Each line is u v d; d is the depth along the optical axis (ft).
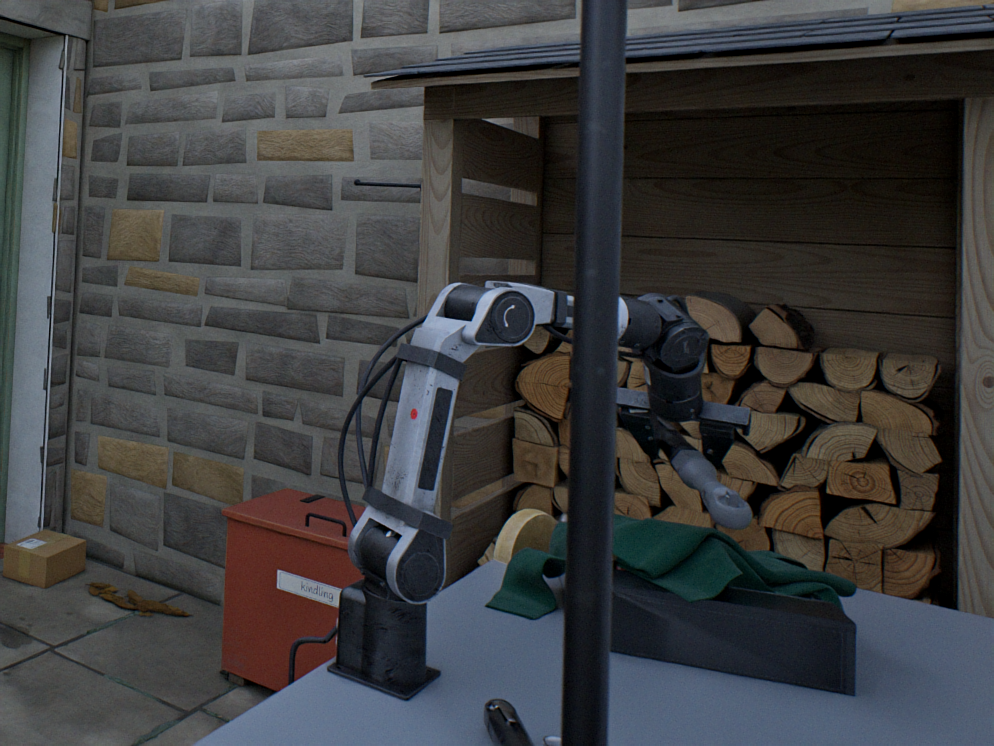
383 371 3.598
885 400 6.431
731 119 7.817
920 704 3.373
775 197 7.589
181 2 11.844
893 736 3.129
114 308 12.242
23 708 8.295
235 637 8.945
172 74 11.854
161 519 11.544
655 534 3.867
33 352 12.525
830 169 7.371
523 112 6.781
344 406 10.079
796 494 6.682
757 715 3.227
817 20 7.113
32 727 7.990
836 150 7.354
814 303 7.383
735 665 3.537
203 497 11.168
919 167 7.028
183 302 11.534
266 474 10.639
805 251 7.441
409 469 3.353
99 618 10.327
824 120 7.415
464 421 9.250
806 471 6.664
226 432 10.988
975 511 5.120
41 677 8.888
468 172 7.354
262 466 10.679
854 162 7.278
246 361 10.882
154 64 12.064
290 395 10.505
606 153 1.375
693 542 3.747
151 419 11.719
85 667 9.160
